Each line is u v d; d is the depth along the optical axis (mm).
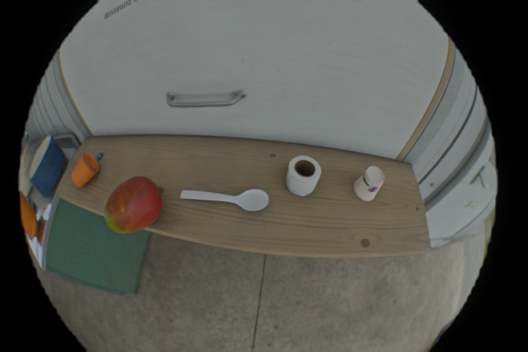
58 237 440
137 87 366
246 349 870
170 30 252
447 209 598
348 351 804
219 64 321
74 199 387
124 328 839
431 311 800
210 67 327
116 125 480
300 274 1151
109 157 470
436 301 840
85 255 613
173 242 1260
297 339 903
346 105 358
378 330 856
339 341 863
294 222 370
